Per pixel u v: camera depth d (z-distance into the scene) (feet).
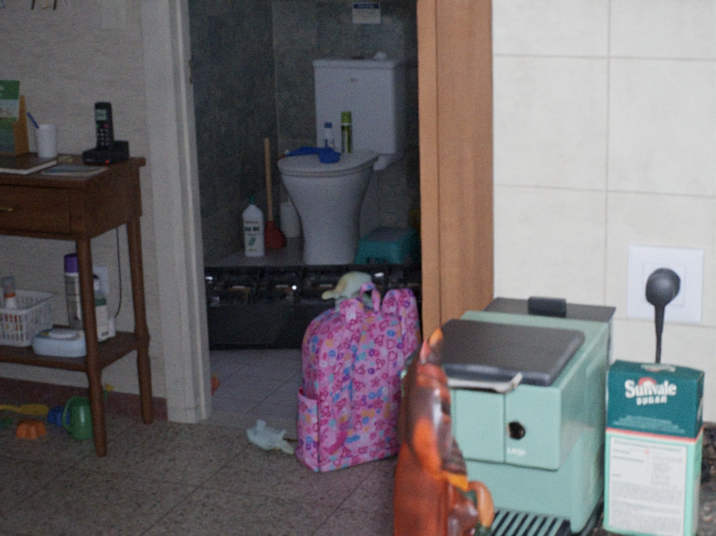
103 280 13.617
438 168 5.361
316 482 12.264
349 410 12.219
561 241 5.294
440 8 5.187
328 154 18.924
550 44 5.113
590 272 5.283
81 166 12.687
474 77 5.207
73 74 13.179
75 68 13.153
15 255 13.987
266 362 15.351
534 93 5.184
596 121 5.124
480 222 5.348
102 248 13.568
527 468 4.474
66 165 12.780
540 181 5.264
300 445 12.471
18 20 13.254
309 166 18.350
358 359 12.306
